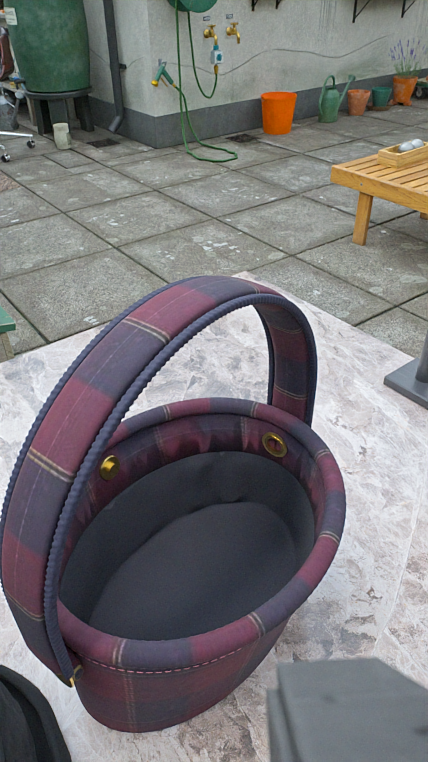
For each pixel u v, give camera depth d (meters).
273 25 4.152
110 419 0.224
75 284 2.394
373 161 2.603
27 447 0.239
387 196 2.377
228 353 0.672
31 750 0.301
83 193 3.339
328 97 4.485
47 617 0.240
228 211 3.043
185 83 3.967
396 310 2.155
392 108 4.979
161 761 0.331
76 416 0.227
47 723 0.324
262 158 3.834
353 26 4.590
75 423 0.226
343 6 4.435
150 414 0.407
